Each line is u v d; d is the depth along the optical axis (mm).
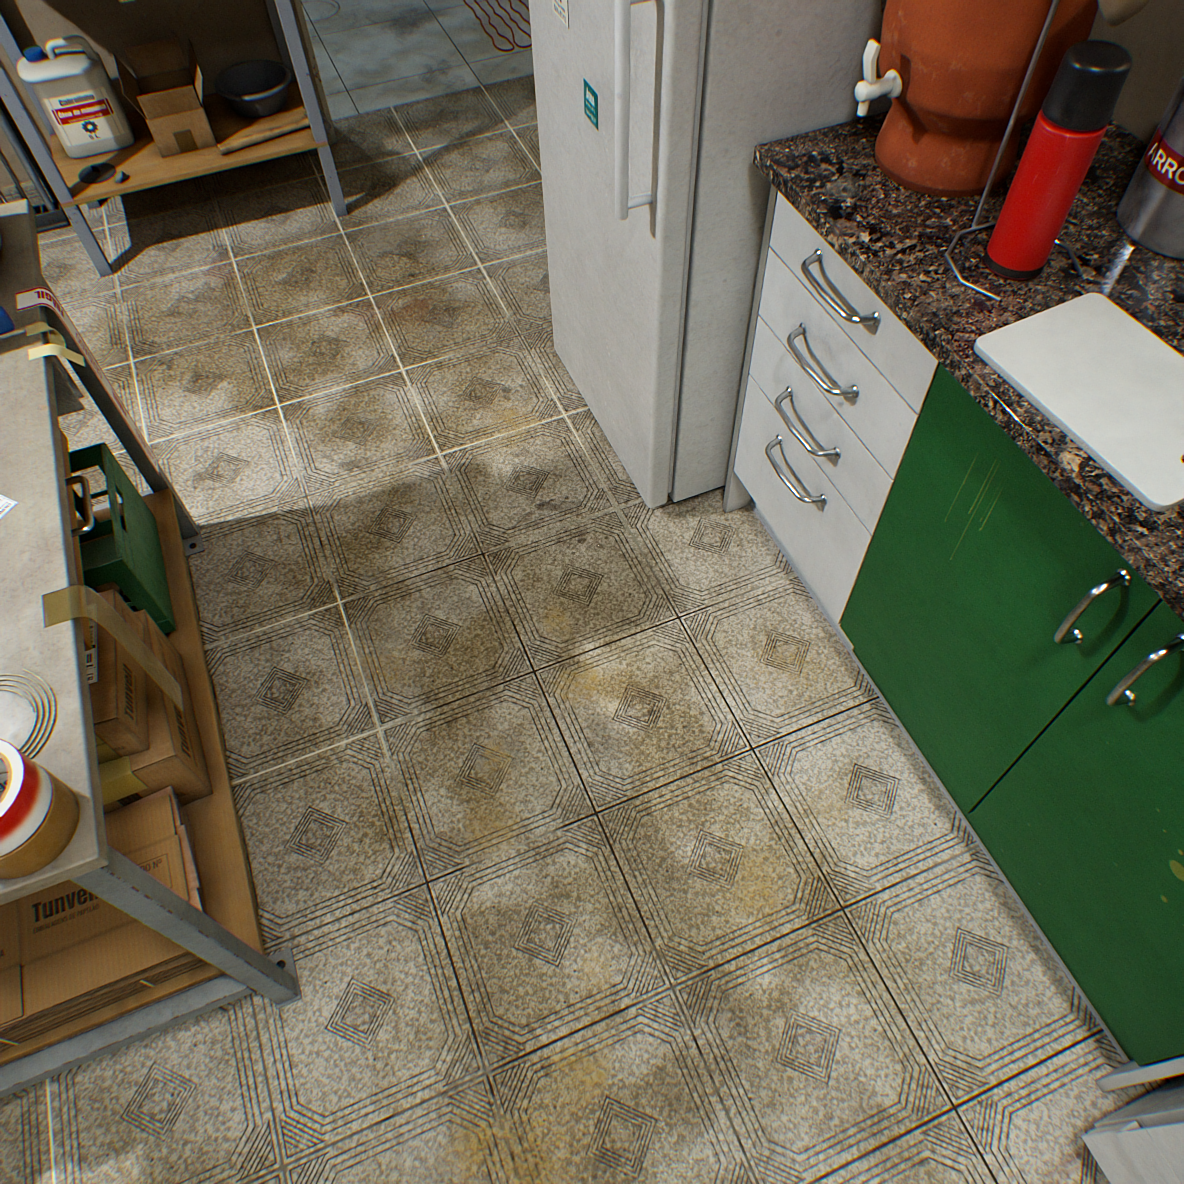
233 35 2671
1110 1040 1466
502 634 1926
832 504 1603
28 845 819
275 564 2044
